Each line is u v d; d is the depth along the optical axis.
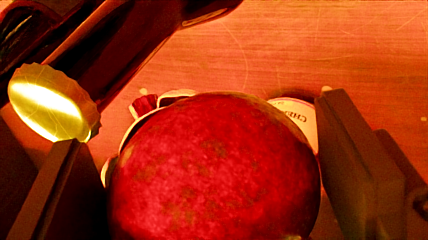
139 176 0.102
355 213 0.091
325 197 0.482
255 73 0.402
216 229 0.096
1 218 0.636
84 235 0.104
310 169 0.111
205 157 0.098
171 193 0.097
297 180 0.105
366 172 0.084
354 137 0.092
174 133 0.104
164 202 0.098
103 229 0.117
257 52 0.385
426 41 0.322
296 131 0.114
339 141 0.093
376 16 0.324
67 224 0.096
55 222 0.090
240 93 0.119
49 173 0.101
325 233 0.527
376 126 0.391
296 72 0.384
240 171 0.098
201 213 0.096
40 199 0.093
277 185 0.100
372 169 0.082
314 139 0.357
